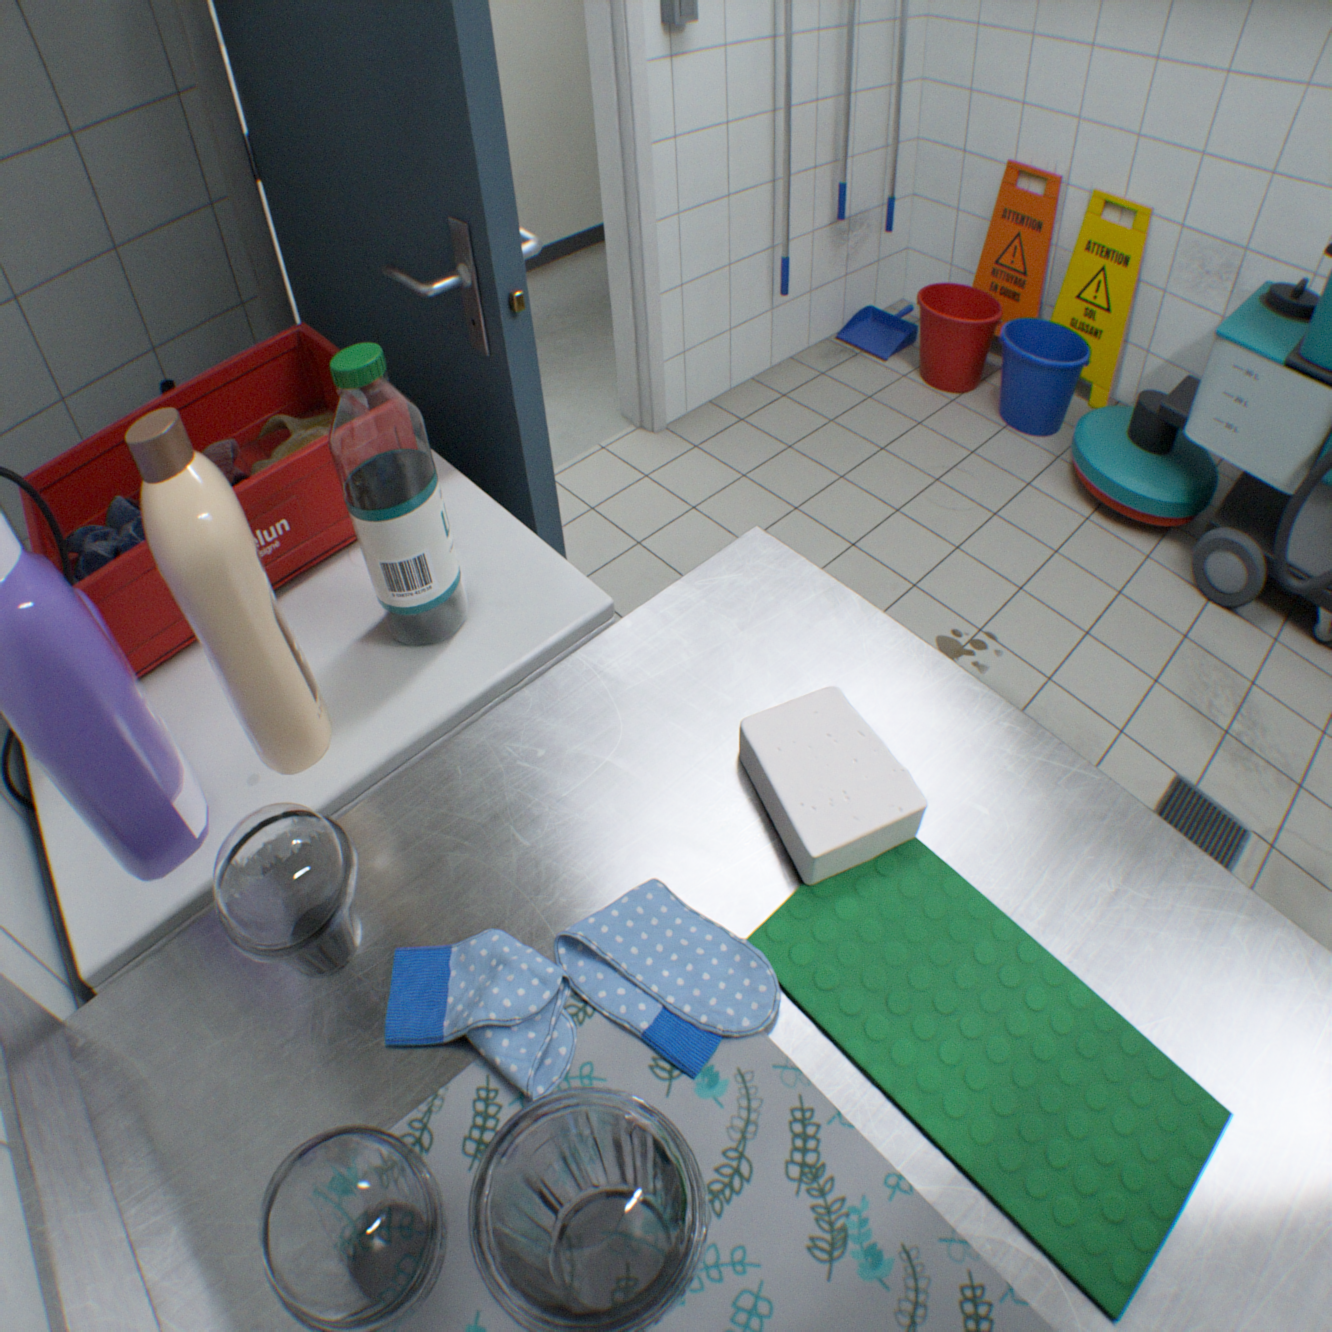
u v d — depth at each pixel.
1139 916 0.508
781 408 2.537
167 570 0.512
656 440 2.468
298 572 0.821
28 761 0.700
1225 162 1.843
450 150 0.774
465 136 0.737
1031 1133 0.427
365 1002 0.524
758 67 2.004
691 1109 0.463
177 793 0.583
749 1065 0.477
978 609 1.916
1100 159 2.117
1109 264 2.228
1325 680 1.674
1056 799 0.576
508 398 0.946
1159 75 1.860
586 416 2.590
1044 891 0.531
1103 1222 0.389
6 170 1.094
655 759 0.634
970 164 2.480
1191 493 1.918
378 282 1.120
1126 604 1.888
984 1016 0.477
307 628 0.778
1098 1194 0.399
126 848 0.565
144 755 0.545
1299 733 1.588
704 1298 0.394
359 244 1.112
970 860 0.553
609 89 1.835
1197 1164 0.398
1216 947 0.485
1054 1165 0.413
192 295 1.423
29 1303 0.319
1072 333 2.281
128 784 0.541
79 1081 0.490
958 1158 0.425
